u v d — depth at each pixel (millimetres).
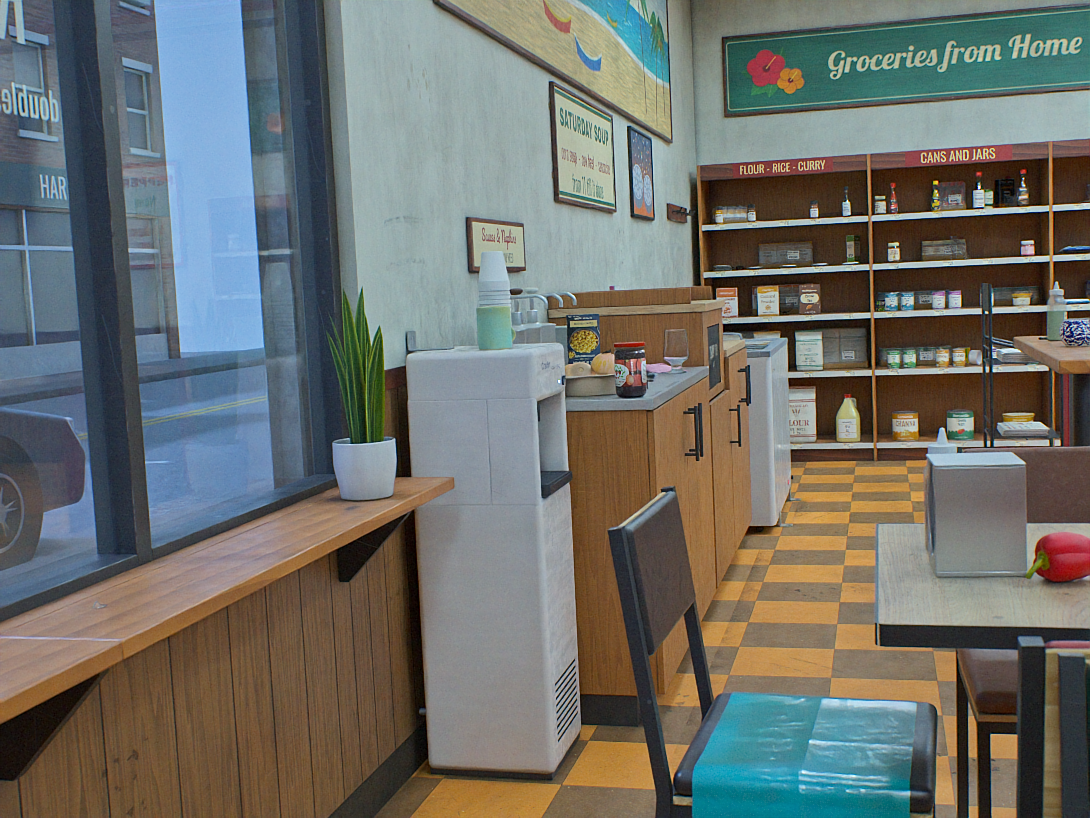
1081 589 1830
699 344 4584
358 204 3014
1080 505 2601
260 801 2480
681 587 2224
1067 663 1225
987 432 6155
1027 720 1292
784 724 2155
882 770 1935
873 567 5297
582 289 5276
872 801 1882
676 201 7810
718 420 4796
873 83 8369
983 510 1919
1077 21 8036
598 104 5662
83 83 2096
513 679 3179
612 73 5916
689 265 8290
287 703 2601
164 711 2158
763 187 8609
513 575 3151
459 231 3738
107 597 1942
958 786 2707
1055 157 7754
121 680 2039
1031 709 1288
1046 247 7946
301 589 2675
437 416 3156
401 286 3274
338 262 2994
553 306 4700
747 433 5823
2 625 1801
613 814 2968
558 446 3390
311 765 2702
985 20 8165
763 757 2012
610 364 3577
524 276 4415
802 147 8532
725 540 4926
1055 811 1310
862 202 8464
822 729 2123
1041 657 1273
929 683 3793
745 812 1935
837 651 4154
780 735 2104
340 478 2733
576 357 4193
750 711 2227
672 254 7612
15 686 1507
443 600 3202
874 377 8142
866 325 8540
